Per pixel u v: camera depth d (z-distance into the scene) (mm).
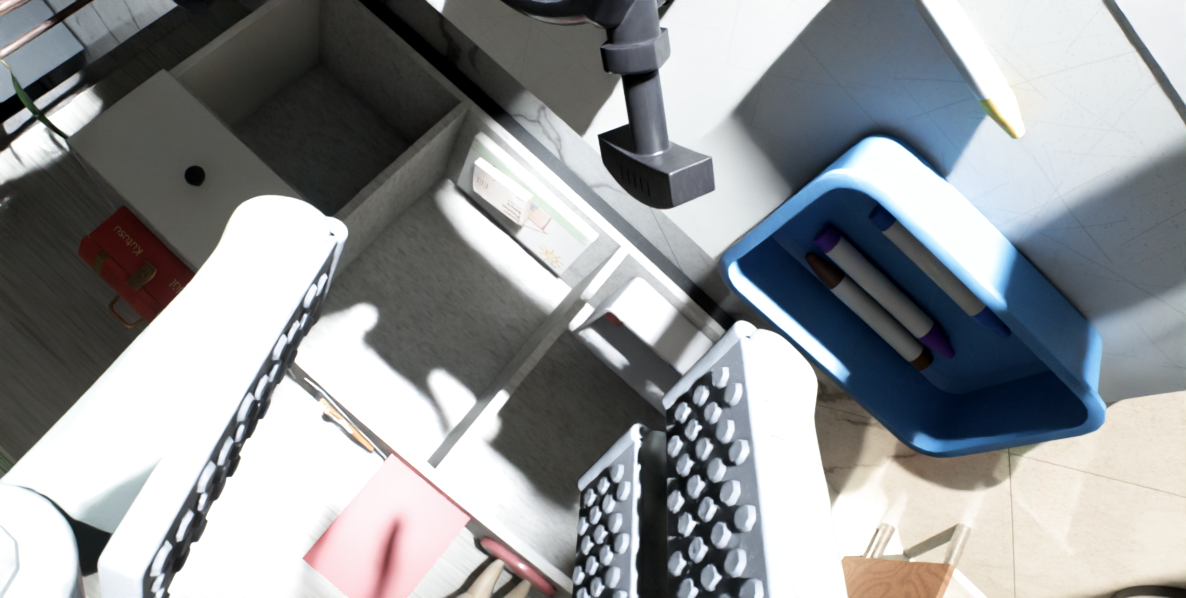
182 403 57
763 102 278
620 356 1476
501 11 332
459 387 1392
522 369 1147
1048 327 237
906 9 211
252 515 1208
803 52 248
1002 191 237
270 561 1198
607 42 244
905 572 1404
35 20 2871
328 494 1268
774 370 82
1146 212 206
